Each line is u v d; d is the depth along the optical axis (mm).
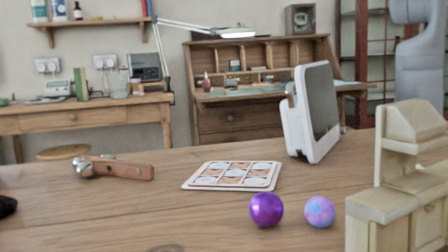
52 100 2033
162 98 2026
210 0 2536
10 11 2341
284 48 2653
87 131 2557
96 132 2569
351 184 568
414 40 756
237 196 549
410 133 329
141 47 2516
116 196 581
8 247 438
